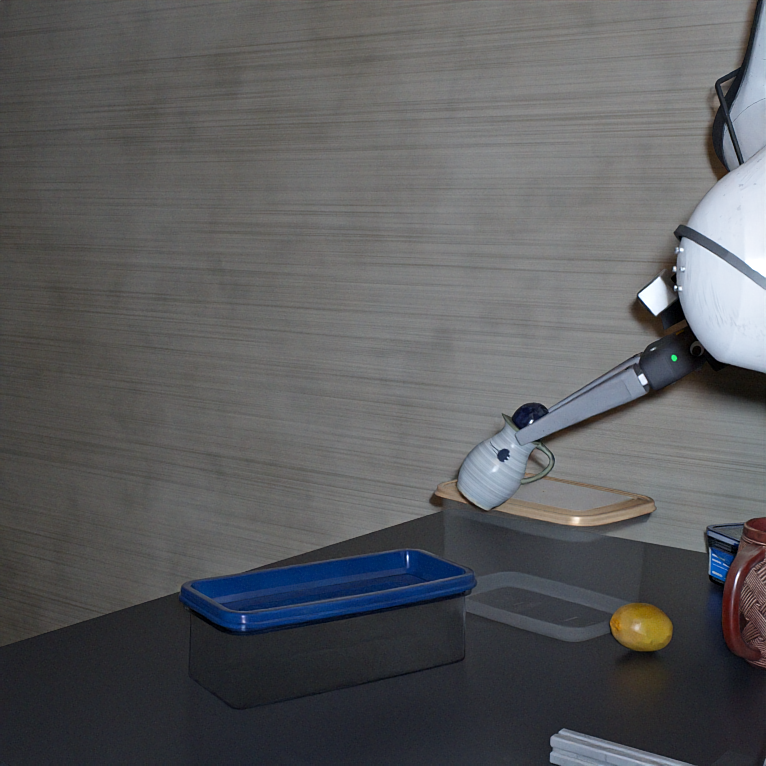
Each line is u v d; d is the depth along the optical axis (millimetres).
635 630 1107
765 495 1554
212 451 2090
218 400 2072
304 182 1928
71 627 1164
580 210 1665
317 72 1896
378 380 1880
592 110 1643
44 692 1002
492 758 894
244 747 904
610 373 1098
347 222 1888
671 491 1625
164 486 2163
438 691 1022
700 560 1455
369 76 1842
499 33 1712
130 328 2177
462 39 1746
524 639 1158
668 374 1007
